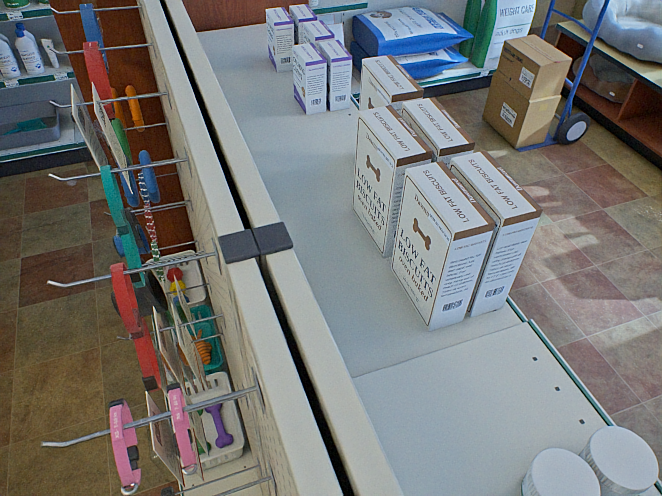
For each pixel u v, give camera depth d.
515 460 0.642
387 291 0.841
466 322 0.801
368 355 0.756
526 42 2.813
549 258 2.381
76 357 1.974
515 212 0.665
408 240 0.777
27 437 1.753
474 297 0.778
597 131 3.133
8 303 2.149
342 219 0.961
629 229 2.528
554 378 0.723
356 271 0.871
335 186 1.028
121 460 0.435
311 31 1.229
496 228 0.680
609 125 3.121
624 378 1.949
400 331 0.787
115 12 1.427
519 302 2.197
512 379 0.721
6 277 2.247
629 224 2.553
